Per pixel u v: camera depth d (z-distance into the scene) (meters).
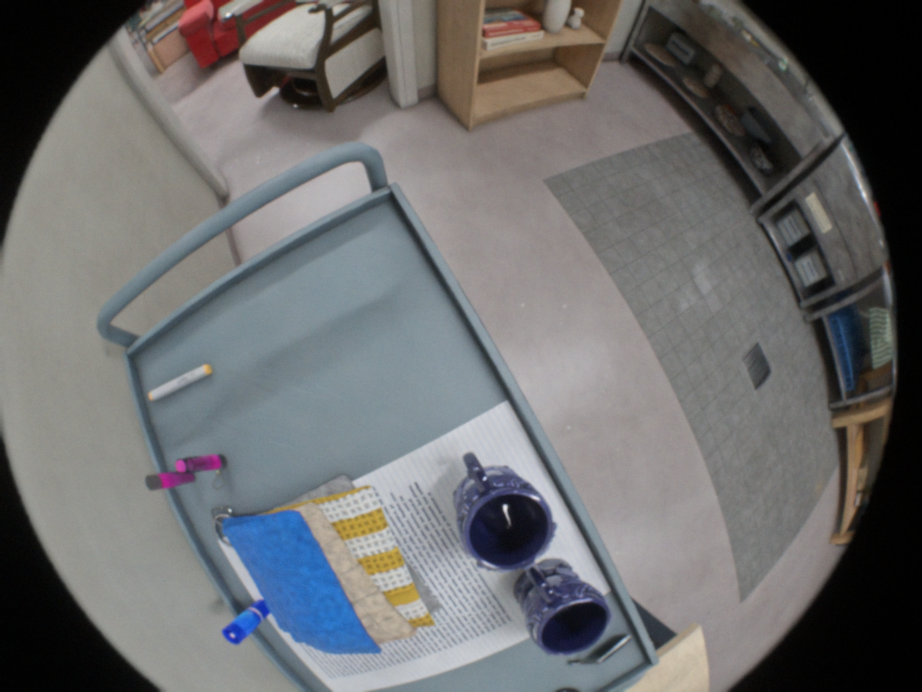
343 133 1.551
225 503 0.389
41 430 0.204
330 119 1.574
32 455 0.162
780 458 1.243
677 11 0.978
